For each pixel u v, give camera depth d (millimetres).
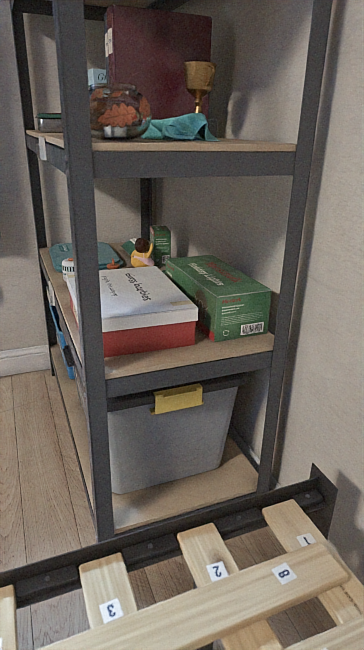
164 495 1089
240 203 1157
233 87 1114
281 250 1012
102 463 903
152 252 1486
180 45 1017
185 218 1521
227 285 986
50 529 1146
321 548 676
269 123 990
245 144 758
